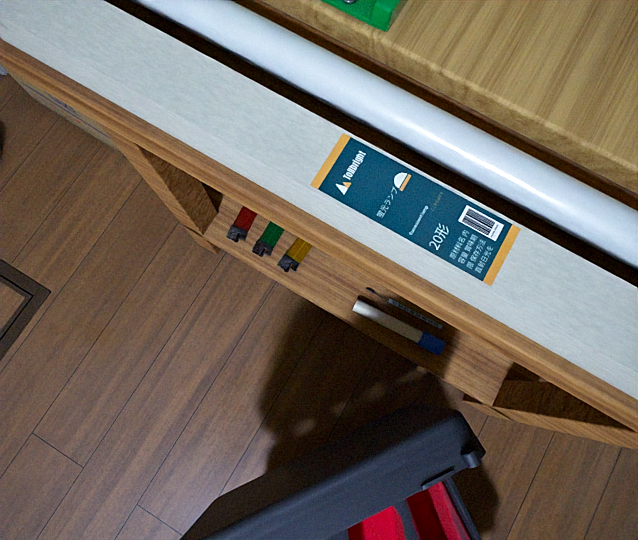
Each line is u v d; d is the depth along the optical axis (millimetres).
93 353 766
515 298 231
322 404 748
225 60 305
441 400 750
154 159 453
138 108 280
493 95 277
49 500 715
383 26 281
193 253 804
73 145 850
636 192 281
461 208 241
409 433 406
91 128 808
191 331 774
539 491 719
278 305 784
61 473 724
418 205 242
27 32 267
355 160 247
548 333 241
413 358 644
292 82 284
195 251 805
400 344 648
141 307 783
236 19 279
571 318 229
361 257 275
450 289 263
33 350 767
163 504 714
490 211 241
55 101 785
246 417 743
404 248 245
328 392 752
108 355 765
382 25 281
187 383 755
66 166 841
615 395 257
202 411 745
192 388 753
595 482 722
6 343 769
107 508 713
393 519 659
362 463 393
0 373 758
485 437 737
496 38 285
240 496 501
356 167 246
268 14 313
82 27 266
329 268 673
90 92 299
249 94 256
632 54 283
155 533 705
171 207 609
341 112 286
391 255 267
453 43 284
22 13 268
